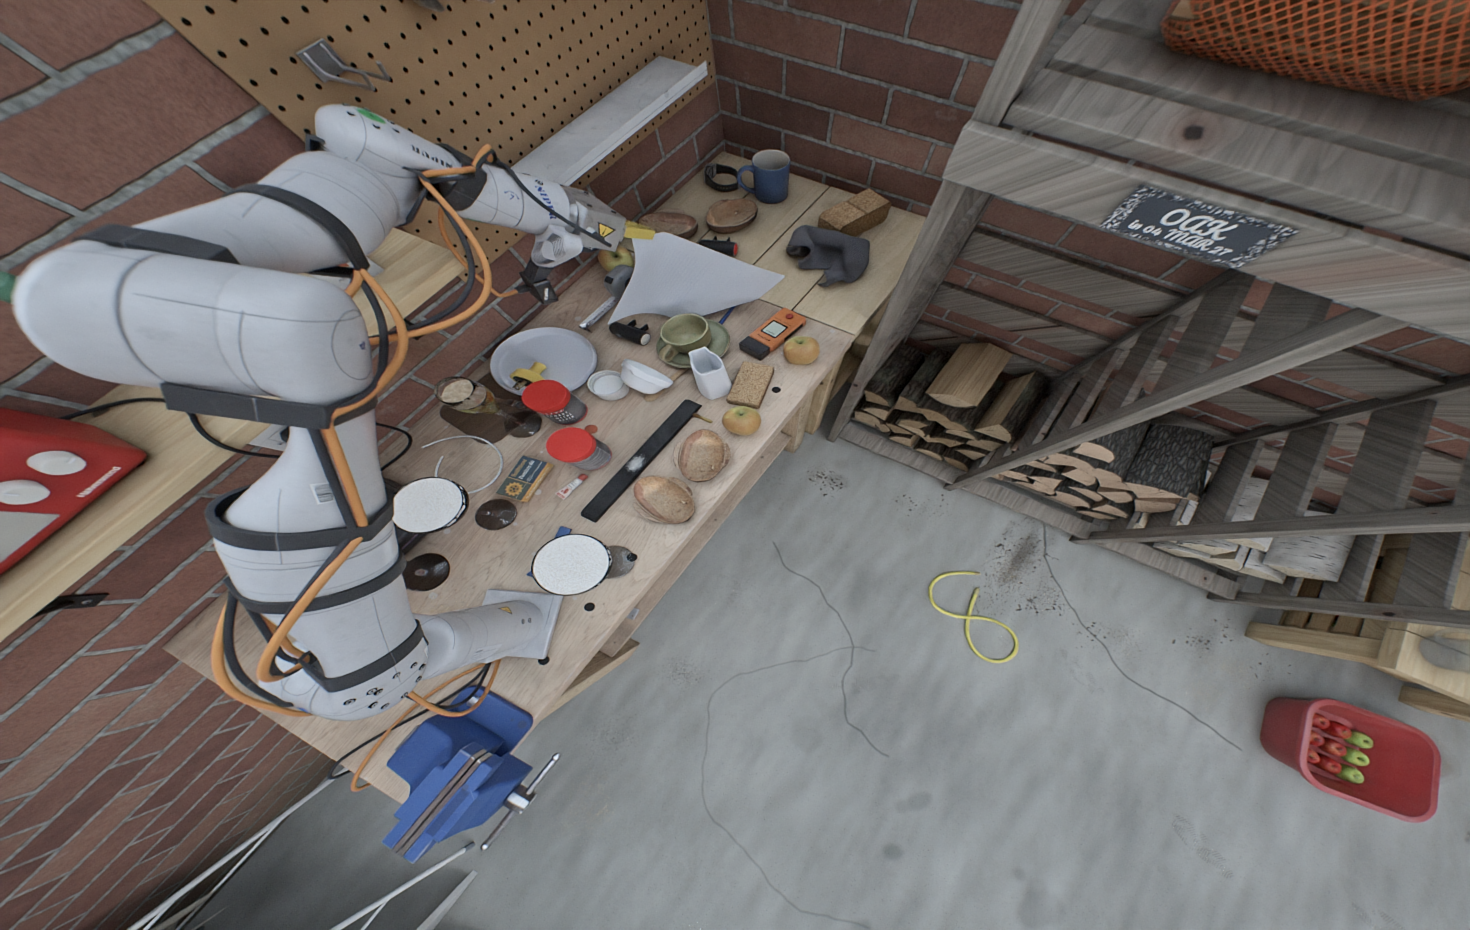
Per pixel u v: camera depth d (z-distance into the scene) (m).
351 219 0.325
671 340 0.860
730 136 1.047
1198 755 1.382
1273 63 0.429
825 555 1.599
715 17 0.816
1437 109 0.440
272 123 0.468
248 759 1.044
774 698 1.445
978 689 1.449
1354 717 1.359
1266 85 0.440
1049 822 1.327
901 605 1.539
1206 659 1.473
